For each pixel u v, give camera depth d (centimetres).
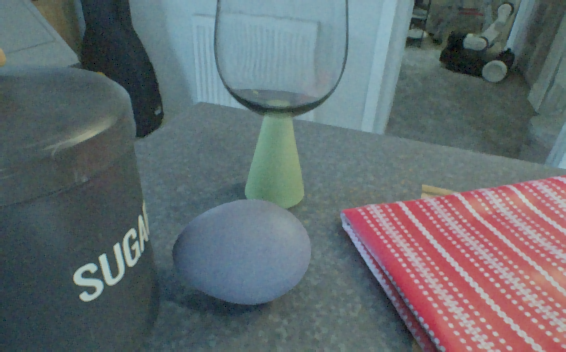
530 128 205.2
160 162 35.5
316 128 43.6
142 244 18.2
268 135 28.3
